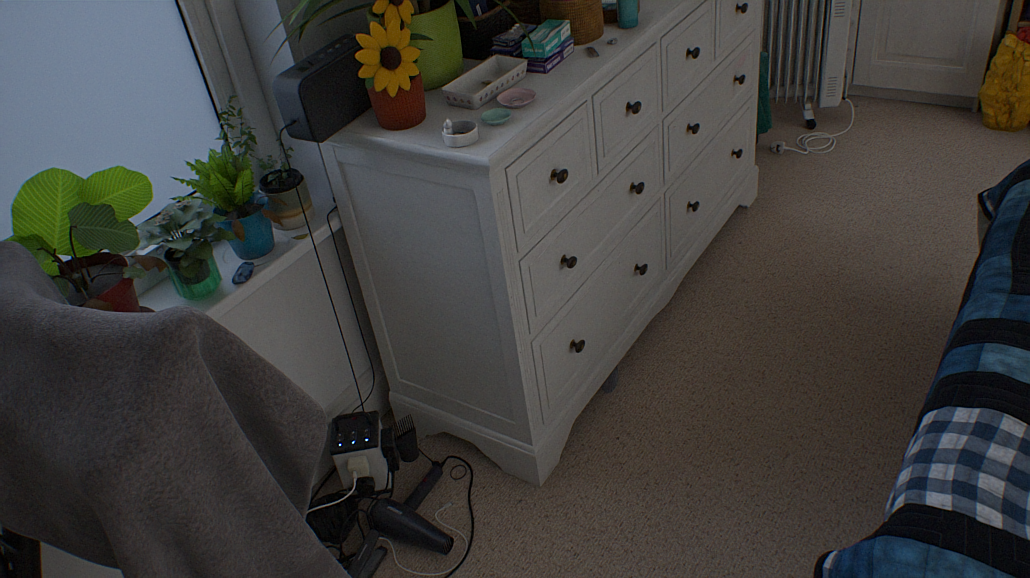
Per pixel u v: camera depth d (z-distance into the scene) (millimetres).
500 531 2074
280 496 1245
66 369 1093
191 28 1839
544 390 2081
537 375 2025
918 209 2955
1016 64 3115
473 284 1883
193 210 1730
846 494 2030
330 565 1346
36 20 1579
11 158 1601
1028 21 3391
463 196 1738
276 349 2063
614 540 2010
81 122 1697
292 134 1749
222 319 1900
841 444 2155
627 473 2169
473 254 1825
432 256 1908
